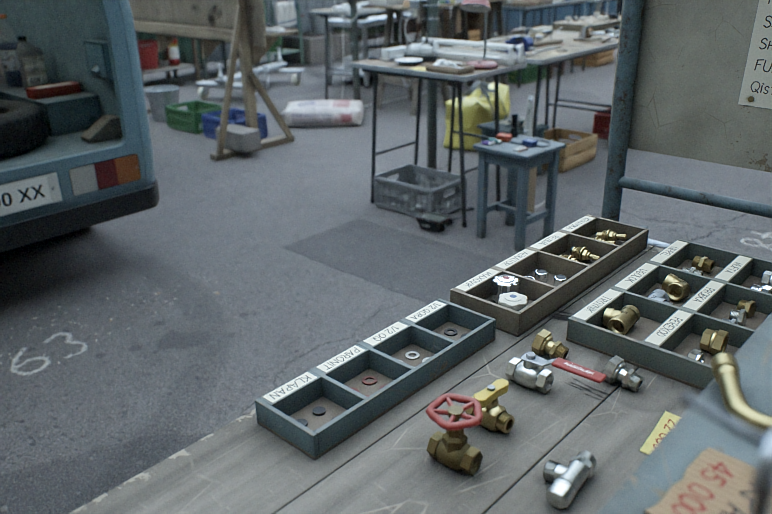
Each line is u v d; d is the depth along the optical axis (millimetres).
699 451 535
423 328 935
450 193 3809
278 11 7961
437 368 877
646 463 524
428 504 684
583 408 821
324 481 717
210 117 5172
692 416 575
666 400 832
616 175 1327
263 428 798
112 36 2719
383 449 761
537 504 682
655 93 1262
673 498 486
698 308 969
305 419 800
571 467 696
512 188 3426
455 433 711
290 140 5108
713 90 1194
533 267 1158
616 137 1301
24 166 2613
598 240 1190
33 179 2633
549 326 999
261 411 791
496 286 1042
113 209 2862
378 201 3791
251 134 4697
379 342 905
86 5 2965
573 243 1222
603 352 928
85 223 2790
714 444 543
